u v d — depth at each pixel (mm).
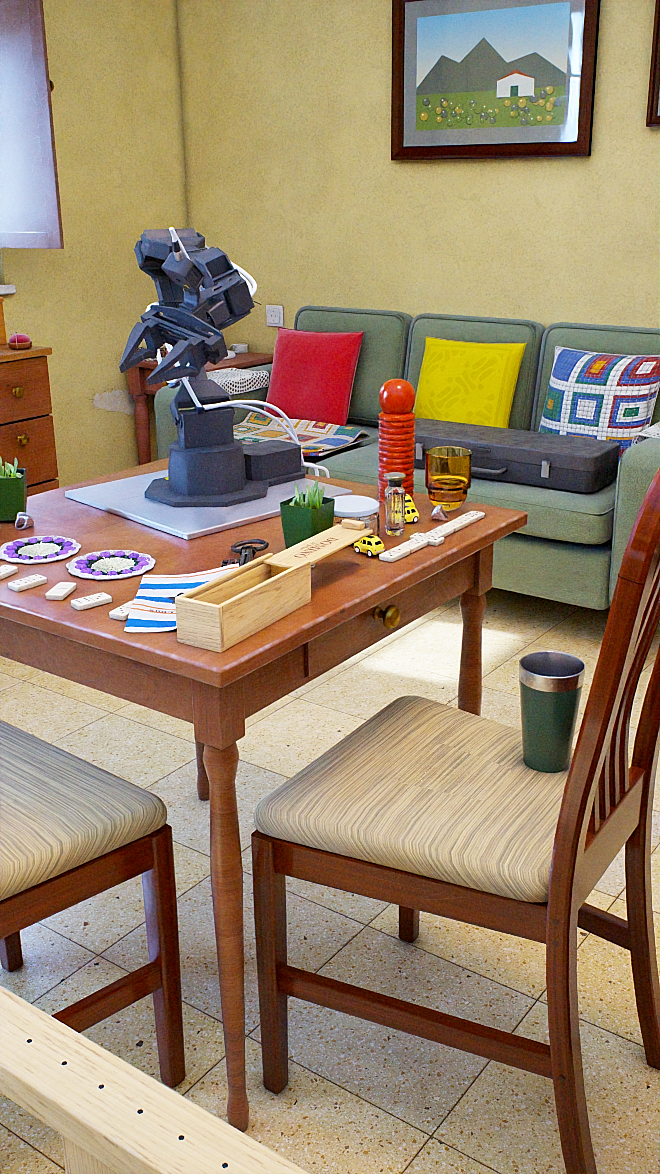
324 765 1562
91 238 4165
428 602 1678
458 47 3652
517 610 3416
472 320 3660
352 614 1426
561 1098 1380
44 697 2866
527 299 3776
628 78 3383
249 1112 1579
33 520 1739
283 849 1460
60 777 1531
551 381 3390
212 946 1924
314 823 1431
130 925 1980
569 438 3203
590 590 3029
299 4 3973
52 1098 604
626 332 3366
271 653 1297
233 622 1281
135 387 4374
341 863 1427
